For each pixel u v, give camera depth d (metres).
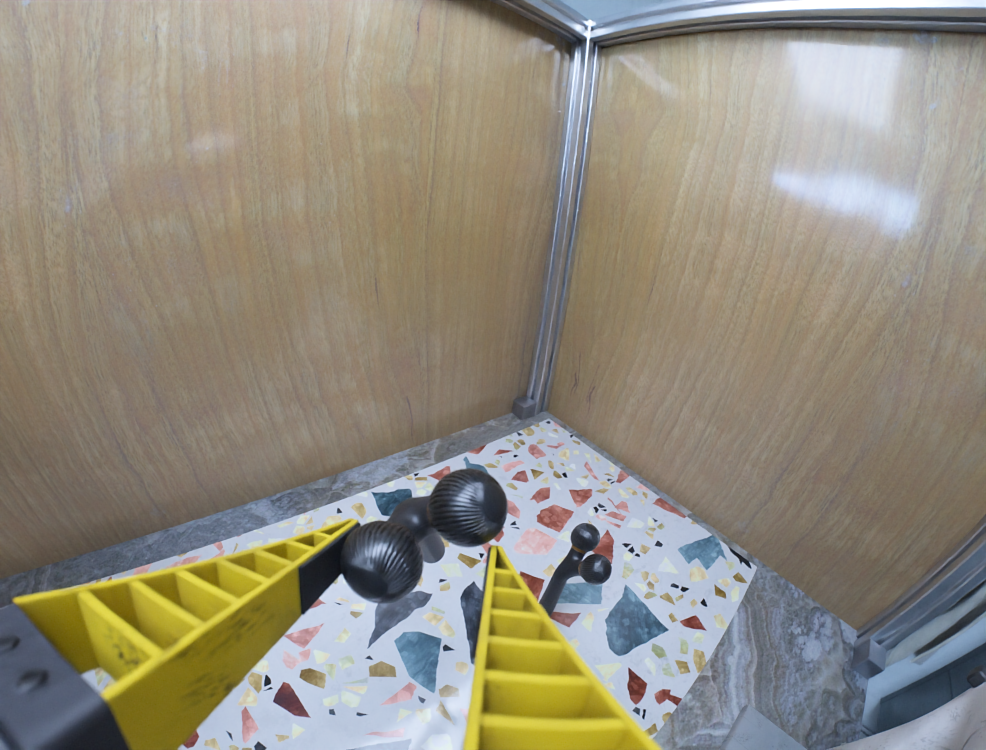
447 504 0.109
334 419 0.500
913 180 0.168
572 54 0.420
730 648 0.310
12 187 0.109
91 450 0.259
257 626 0.059
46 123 0.108
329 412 0.489
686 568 0.426
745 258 0.373
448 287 0.524
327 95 0.284
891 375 0.246
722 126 0.329
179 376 0.321
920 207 0.172
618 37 0.366
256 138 0.264
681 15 0.265
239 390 0.383
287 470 0.480
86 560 0.265
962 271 0.152
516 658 0.063
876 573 0.267
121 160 0.180
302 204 0.336
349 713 0.237
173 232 0.254
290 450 0.470
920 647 0.325
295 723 0.213
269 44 0.212
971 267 0.143
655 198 0.451
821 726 0.188
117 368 0.261
